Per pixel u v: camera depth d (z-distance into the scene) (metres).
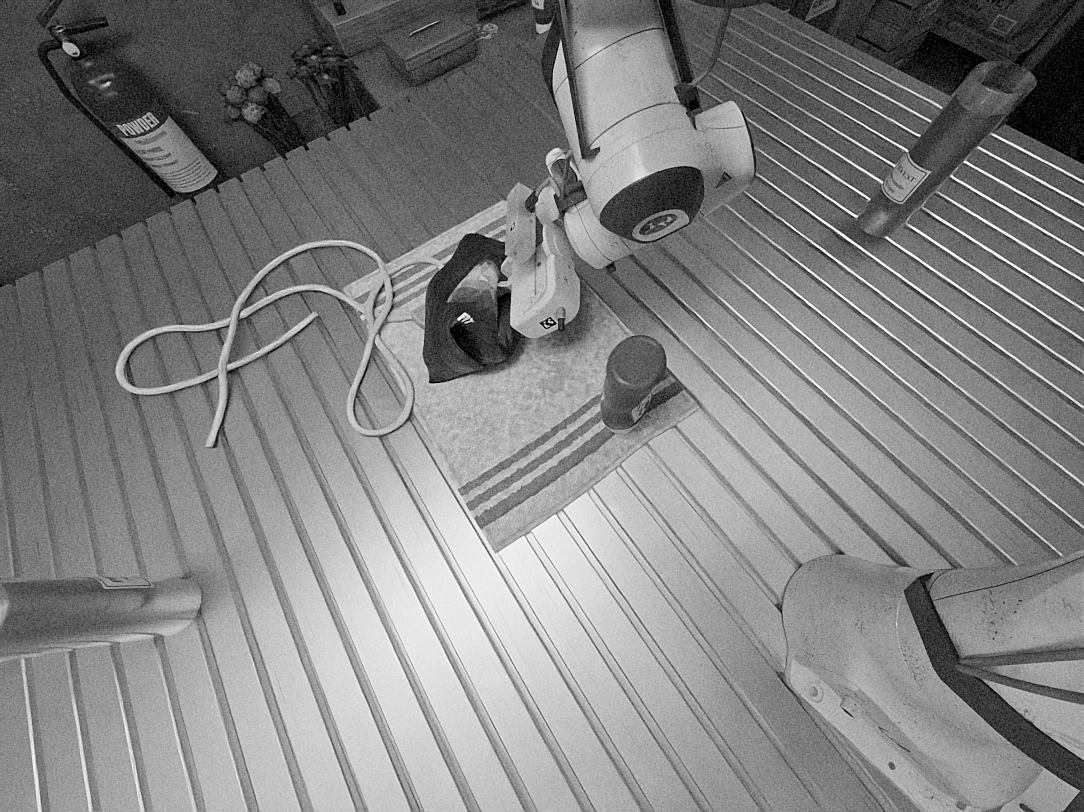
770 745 0.388
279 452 0.540
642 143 0.295
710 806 0.374
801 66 0.785
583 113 0.312
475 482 0.502
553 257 0.450
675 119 0.297
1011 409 0.499
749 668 0.413
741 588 0.442
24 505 0.534
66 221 1.217
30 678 0.457
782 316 0.572
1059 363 0.518
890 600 0.316
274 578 0.482
